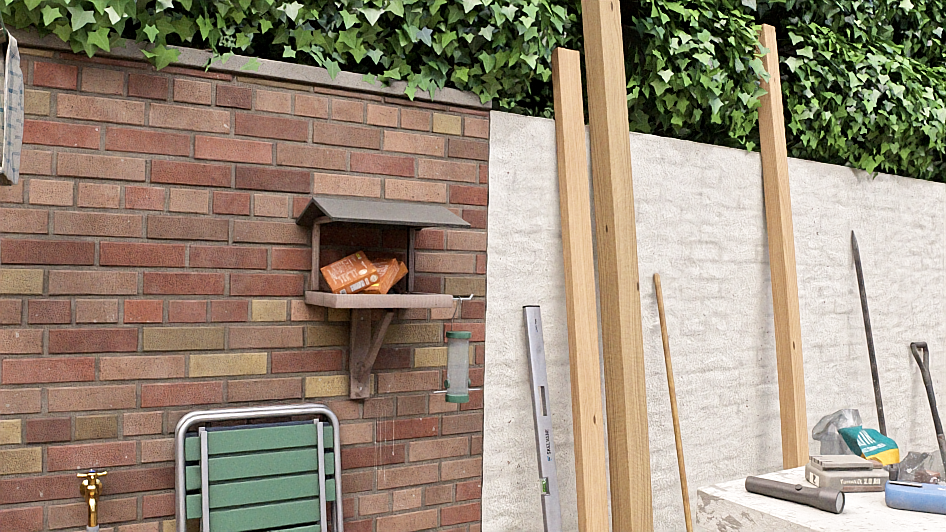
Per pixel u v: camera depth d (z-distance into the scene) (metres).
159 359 1.921
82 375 1.828
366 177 2.217
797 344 2.978
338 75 2.154
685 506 2.610
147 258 1.906
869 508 1.036
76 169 1.819
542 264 2.540
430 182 2.324
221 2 1.941
